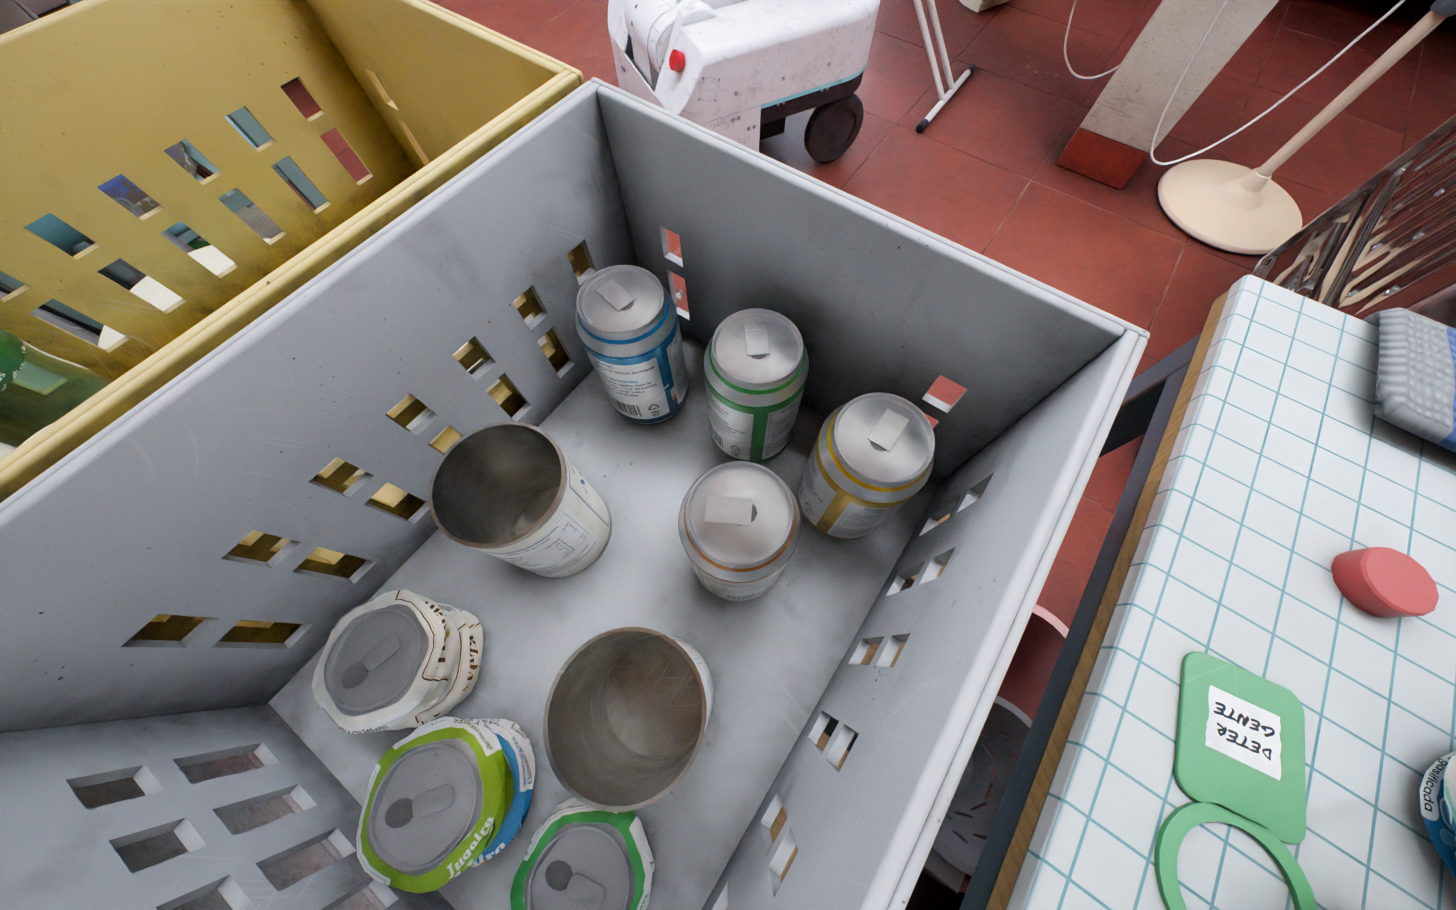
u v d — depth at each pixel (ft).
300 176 3.407
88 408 0.599
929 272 0.749
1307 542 0.728
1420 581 0.667
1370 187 3.348
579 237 1.036
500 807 0.841
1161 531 0.736
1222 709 0.629
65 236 2.000
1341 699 0.642
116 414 0.612
